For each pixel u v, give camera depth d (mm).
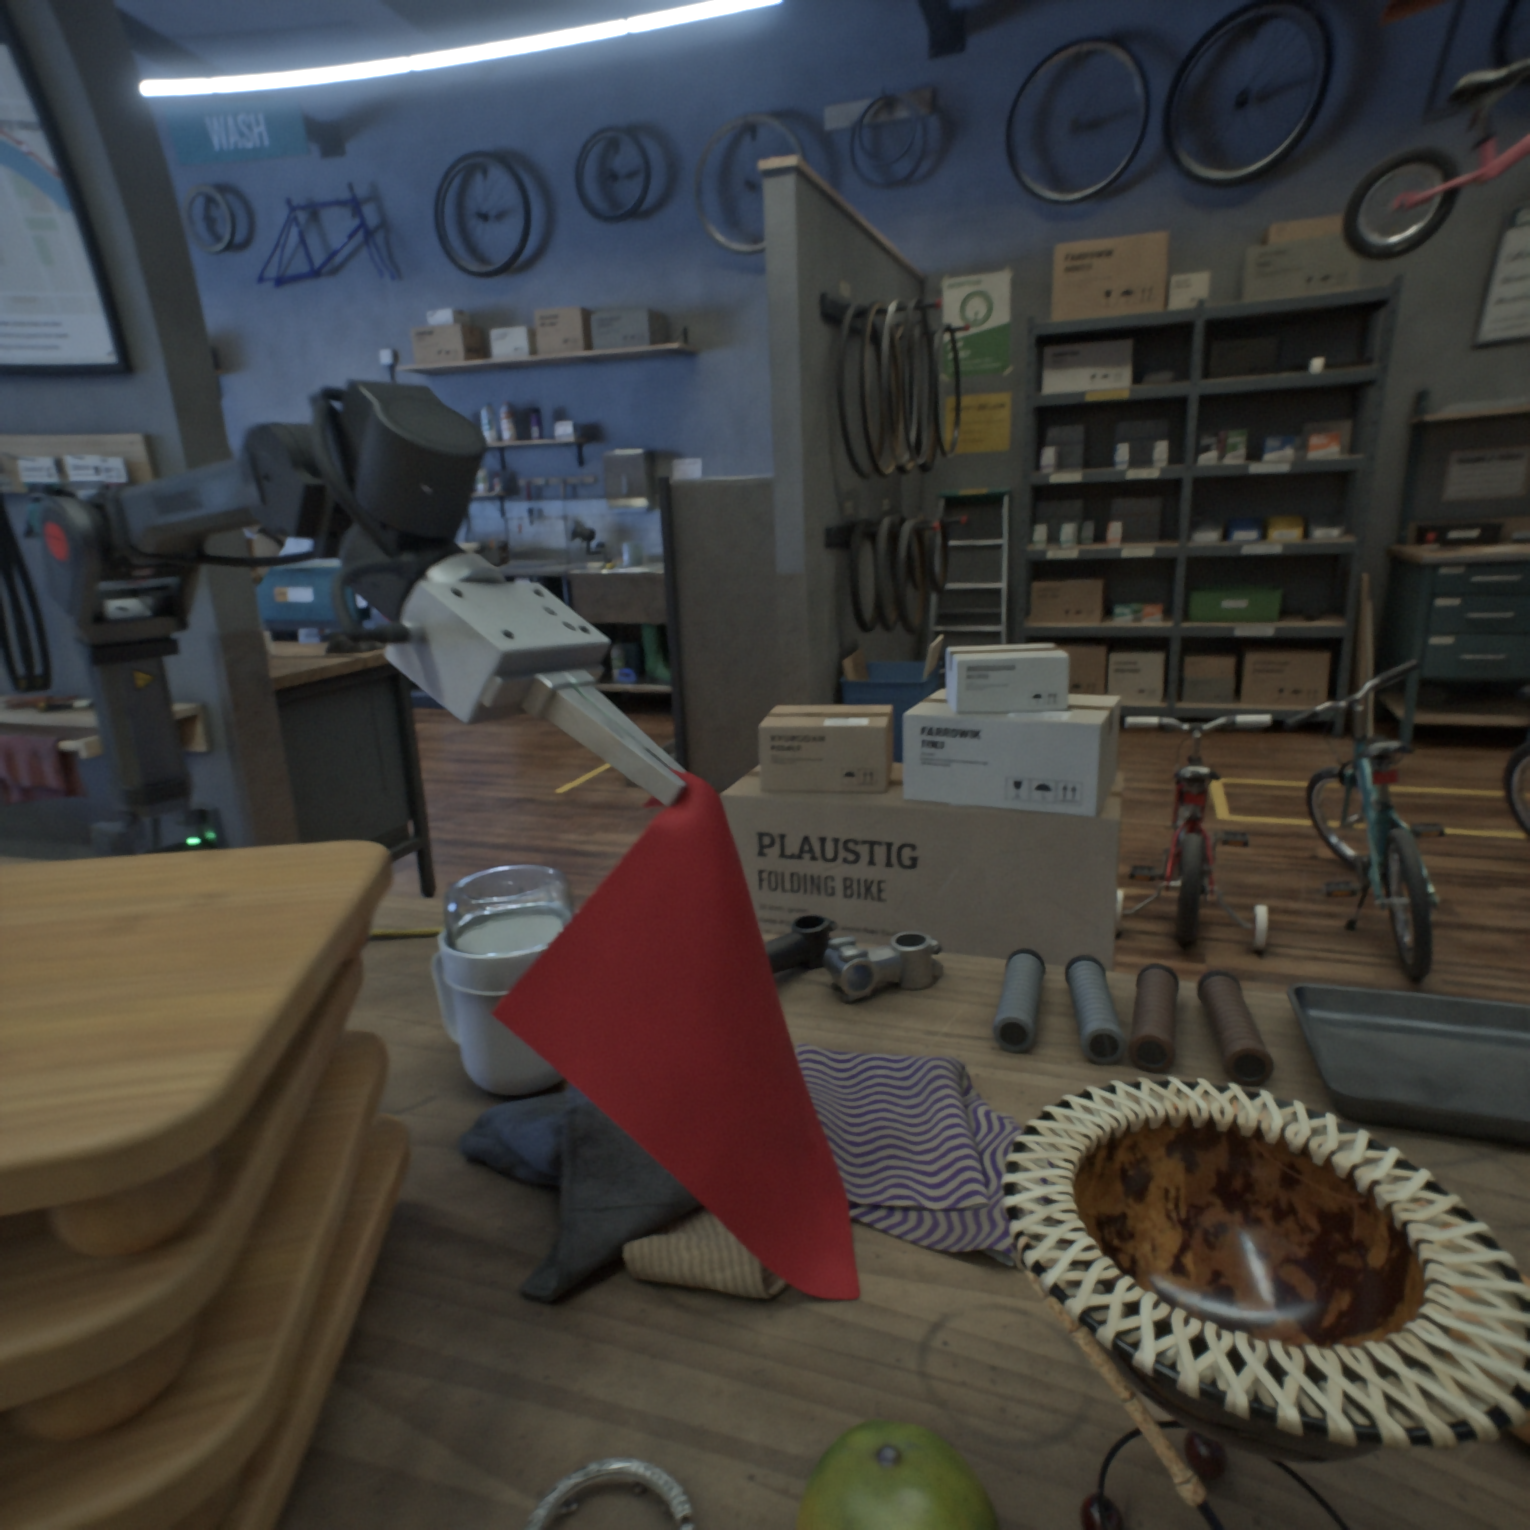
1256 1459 487
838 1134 702
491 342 6641
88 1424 370
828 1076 776
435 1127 752
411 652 543
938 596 6017
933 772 2276
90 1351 349
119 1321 351
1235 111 5105
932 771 2276
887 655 5427
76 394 2530
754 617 4395
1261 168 5042
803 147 5750
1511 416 5069
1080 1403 512
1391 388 5177
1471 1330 352
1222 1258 457
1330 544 5021
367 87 6476
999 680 2218
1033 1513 462
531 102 6171
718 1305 578
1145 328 5415
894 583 4736
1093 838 2165
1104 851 2164
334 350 7023
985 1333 554
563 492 6691
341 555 584
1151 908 3240
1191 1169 467
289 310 7055
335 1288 518
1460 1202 405
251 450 600
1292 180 5099
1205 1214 464
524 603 590
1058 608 5552
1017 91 5362
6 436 2605
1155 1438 372
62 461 2574
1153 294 5022
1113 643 5889
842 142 5681
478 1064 770
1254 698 5366
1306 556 5474
